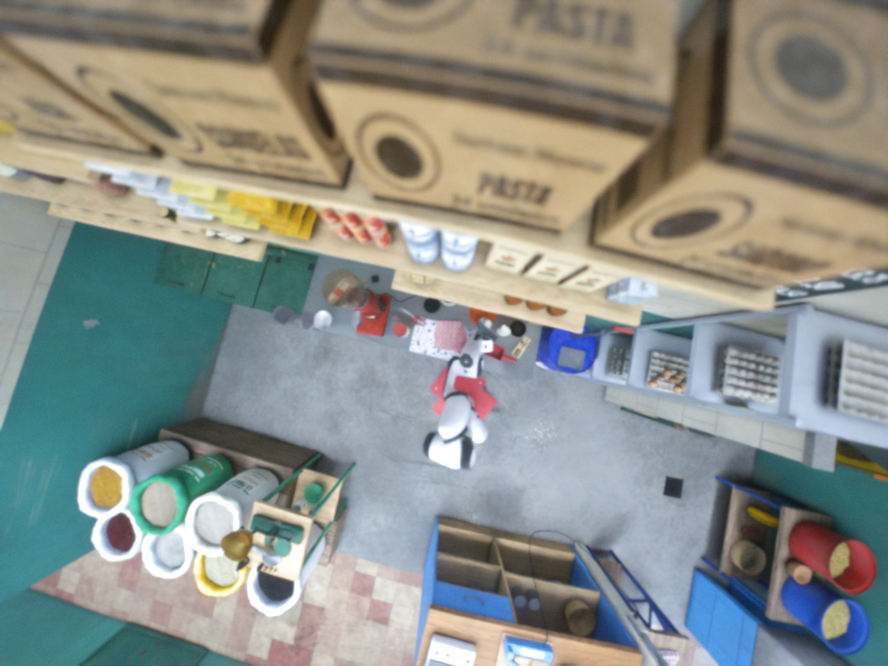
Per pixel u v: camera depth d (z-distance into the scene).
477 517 2.164
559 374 2.278
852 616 1.452
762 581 1.929
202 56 0.199
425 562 2.128
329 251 0.673
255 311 2.343
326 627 2.075
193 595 2.100
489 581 1.708
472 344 0.982
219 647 2.058
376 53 0.180
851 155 0.171
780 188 0.194
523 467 2.203
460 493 2.184
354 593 2.103
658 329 1.414
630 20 0.183
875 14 0.184
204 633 2.069
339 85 0.199
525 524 2.156
